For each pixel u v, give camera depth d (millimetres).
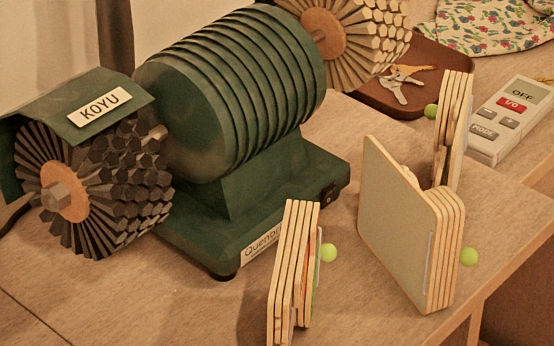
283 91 947
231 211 964
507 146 1189
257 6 1000
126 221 840
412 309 936
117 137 843
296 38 967
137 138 857
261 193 988
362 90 1292
